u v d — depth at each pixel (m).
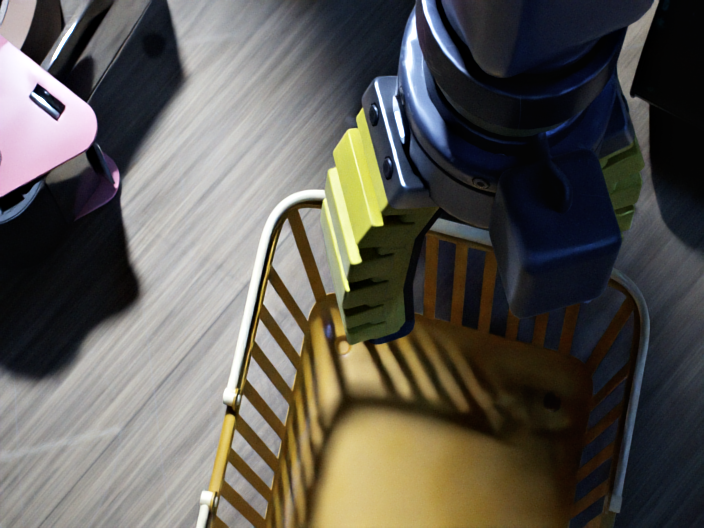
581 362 0.763
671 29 0.717
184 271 0.791
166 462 0.774
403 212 0.473
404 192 0.461
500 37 0.393
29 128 0.740
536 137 0.440
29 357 0.785
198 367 0.782
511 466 0.764
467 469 0.765
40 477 0.775
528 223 0.431
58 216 0.773
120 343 0.785
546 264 0.429
